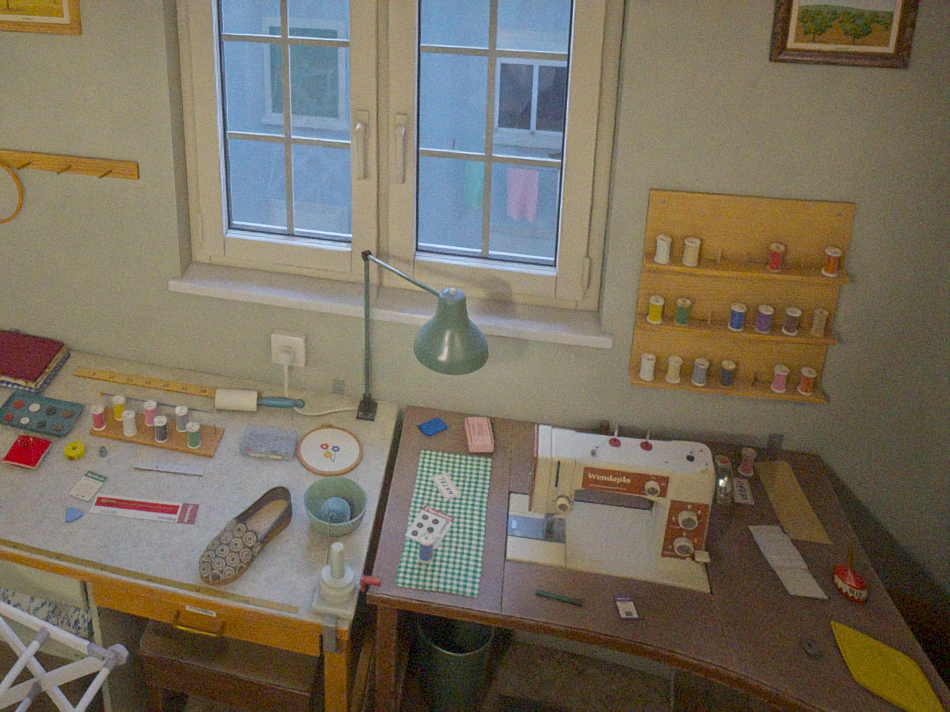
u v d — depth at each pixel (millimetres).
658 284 1926
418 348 1764
